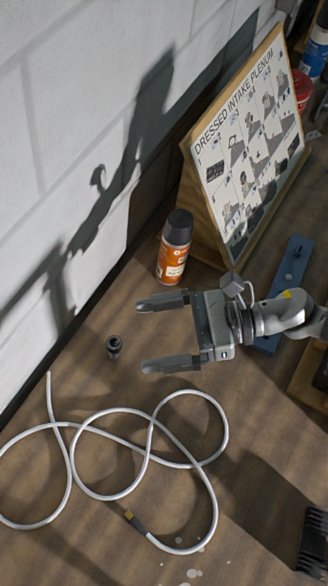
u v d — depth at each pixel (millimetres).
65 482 822
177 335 969
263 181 1082
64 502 800
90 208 783
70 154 636
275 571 760
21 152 535
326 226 1119
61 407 889
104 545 775
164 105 854
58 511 793
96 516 796
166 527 790
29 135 533
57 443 855
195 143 866
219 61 1012
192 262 1060
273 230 1110
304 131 1284
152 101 796
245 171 1015
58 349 998
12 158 525
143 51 679
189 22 775
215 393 908
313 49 1297
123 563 762
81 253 846
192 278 1039
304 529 787
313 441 865
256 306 695
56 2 464
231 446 858
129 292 1018
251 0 1003
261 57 998
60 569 756
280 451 855
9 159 521
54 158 605
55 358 1009
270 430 874
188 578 753
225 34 961
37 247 683
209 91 1064
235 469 838
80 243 819
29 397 898
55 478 825
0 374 790
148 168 946
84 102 603
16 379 867
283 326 683
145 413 876
